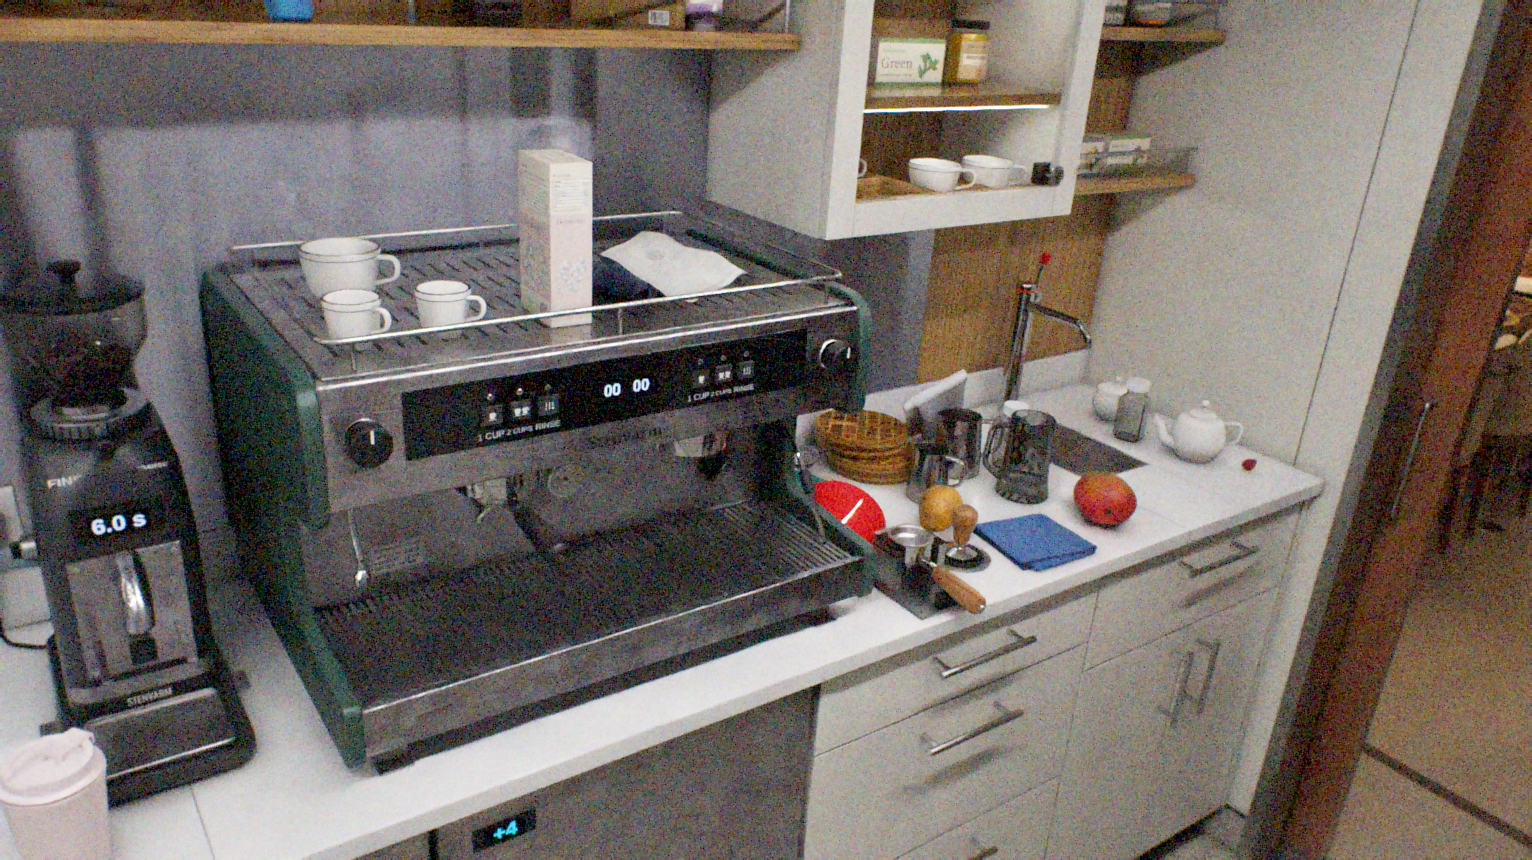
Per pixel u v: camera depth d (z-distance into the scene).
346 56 1.482
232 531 1.610
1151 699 2.145
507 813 1.316
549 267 1.291
